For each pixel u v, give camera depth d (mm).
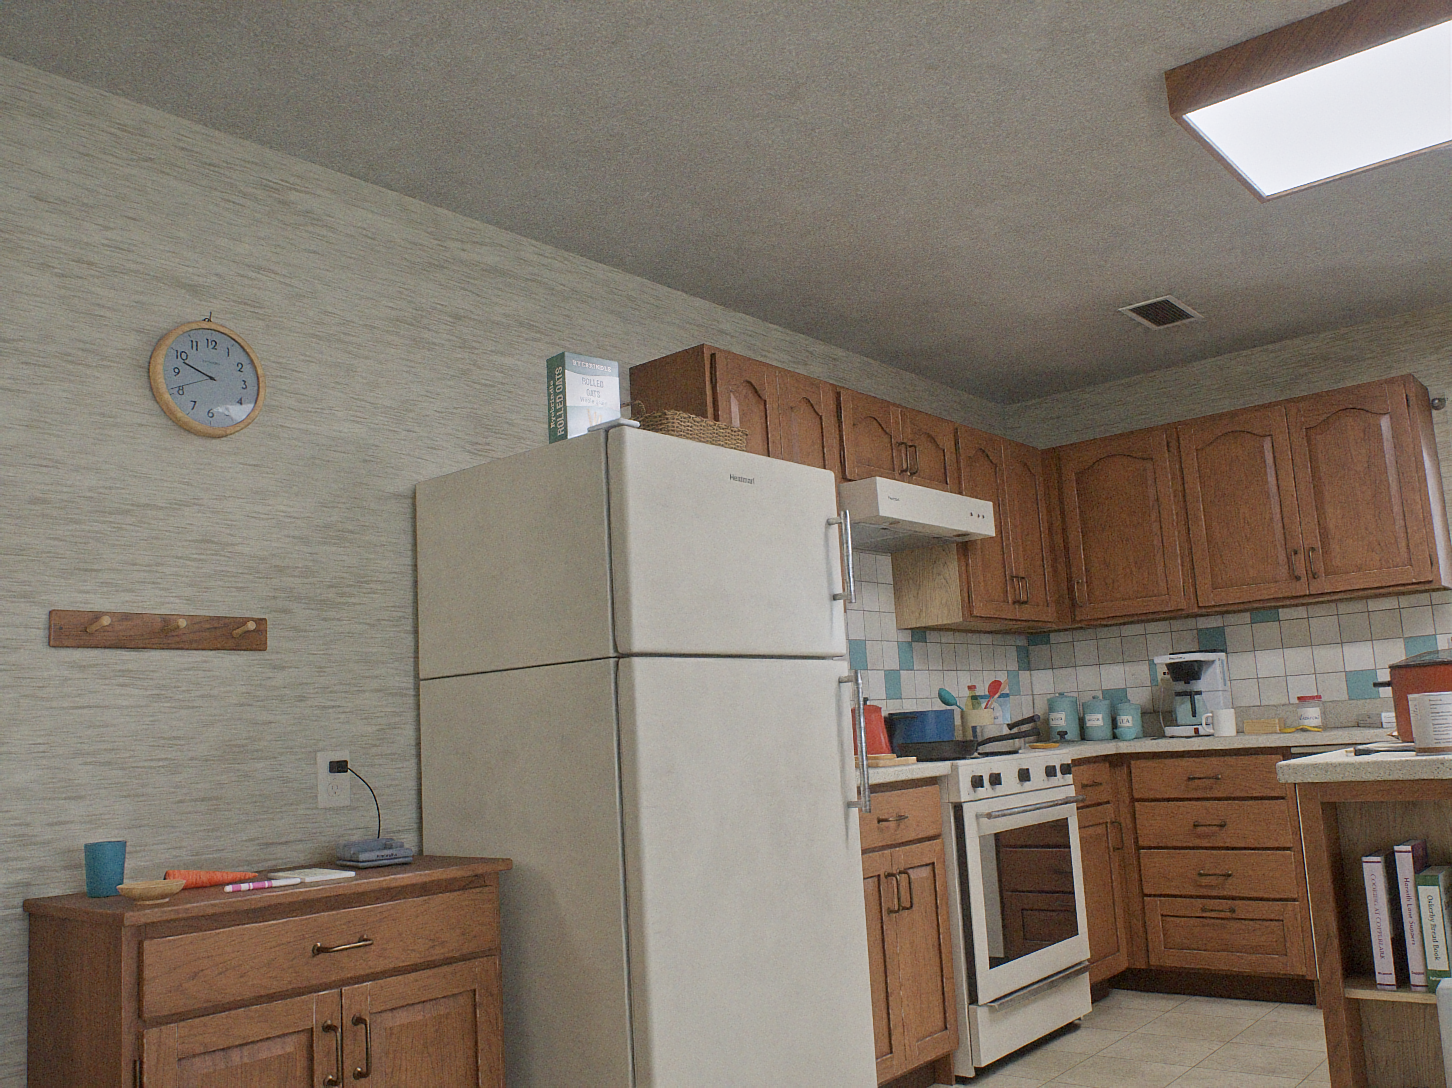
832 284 3922
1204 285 4119
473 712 2757
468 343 3204
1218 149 2878
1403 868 2211
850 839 2919
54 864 2250
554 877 2542
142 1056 1928
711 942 2498
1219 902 4210
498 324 3294
